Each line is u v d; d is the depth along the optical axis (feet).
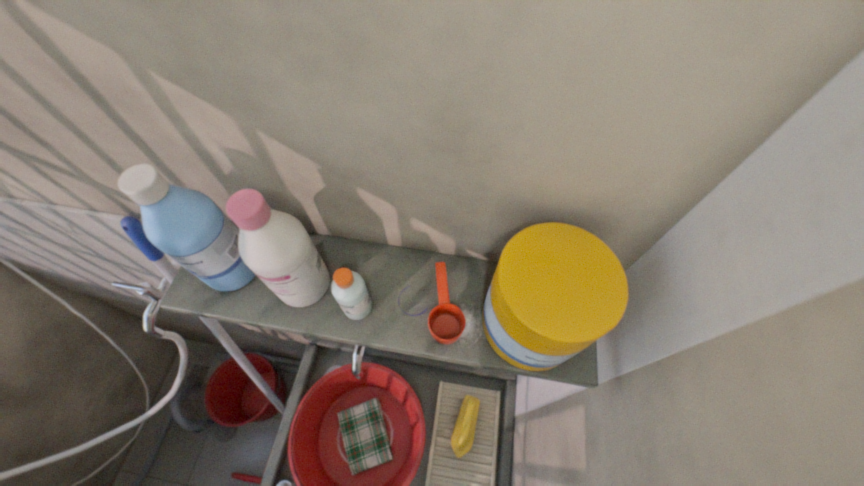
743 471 0.895
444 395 3.783
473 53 0.914
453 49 0.914
